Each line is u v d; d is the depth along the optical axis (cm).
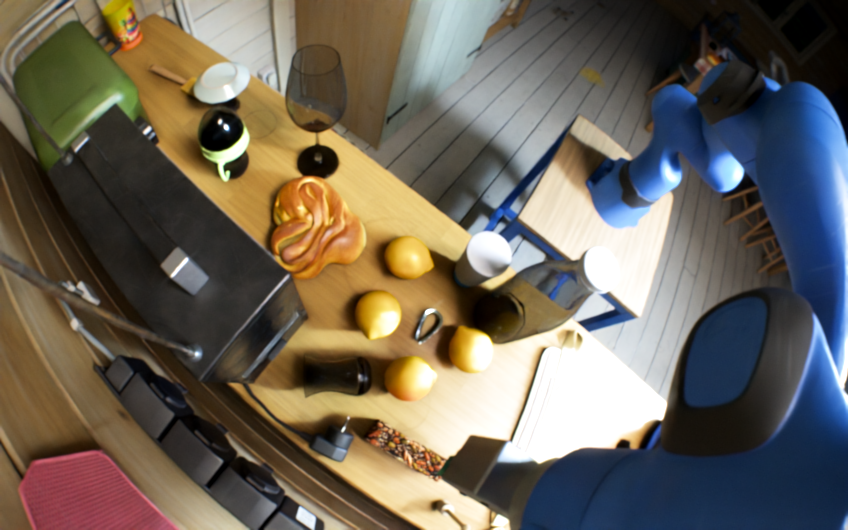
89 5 50.0
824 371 8.1
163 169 31.5
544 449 51.1
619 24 271.1
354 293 54.1
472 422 51.4
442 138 177.1
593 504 13.4
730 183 55.2
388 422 49.2
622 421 55.7
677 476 11.1
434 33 118.1
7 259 8.1
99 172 25.6
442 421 50.7
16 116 47.8
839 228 14.8
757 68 275.2
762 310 12.0
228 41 105.6
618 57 245.3
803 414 7.7
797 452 6.8
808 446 6.5
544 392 54.1
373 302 48.1
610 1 288.3
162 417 30.6
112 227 28.6
